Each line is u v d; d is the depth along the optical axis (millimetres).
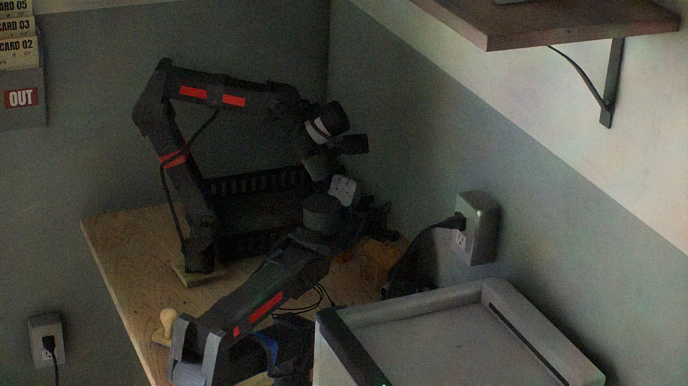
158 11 2301
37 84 2190
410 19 2121
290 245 1780
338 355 1691
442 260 2149
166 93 2016
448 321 1806
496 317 1821
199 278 2176
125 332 2626
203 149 2495
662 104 1473
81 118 2335
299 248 1797
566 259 1747
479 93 1923
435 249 2170
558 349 1681
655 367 1570
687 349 1497
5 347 2503
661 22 1393
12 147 2296
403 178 2256
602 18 1372
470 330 1786
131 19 2284
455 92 2001
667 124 1470
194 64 2392
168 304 2113
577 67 1513
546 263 1803
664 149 1483
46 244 2431
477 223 1908
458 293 1841
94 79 2308
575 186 1694
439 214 2132
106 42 2283
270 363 1715
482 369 1693
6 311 2462
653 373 1576
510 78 1821
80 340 2581
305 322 1829
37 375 2573
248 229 2379
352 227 1845
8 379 2544
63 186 2387
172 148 2067
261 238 2348
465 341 1757
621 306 1627
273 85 2051
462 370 1688
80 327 2565
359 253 2323
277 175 2519
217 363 1576
